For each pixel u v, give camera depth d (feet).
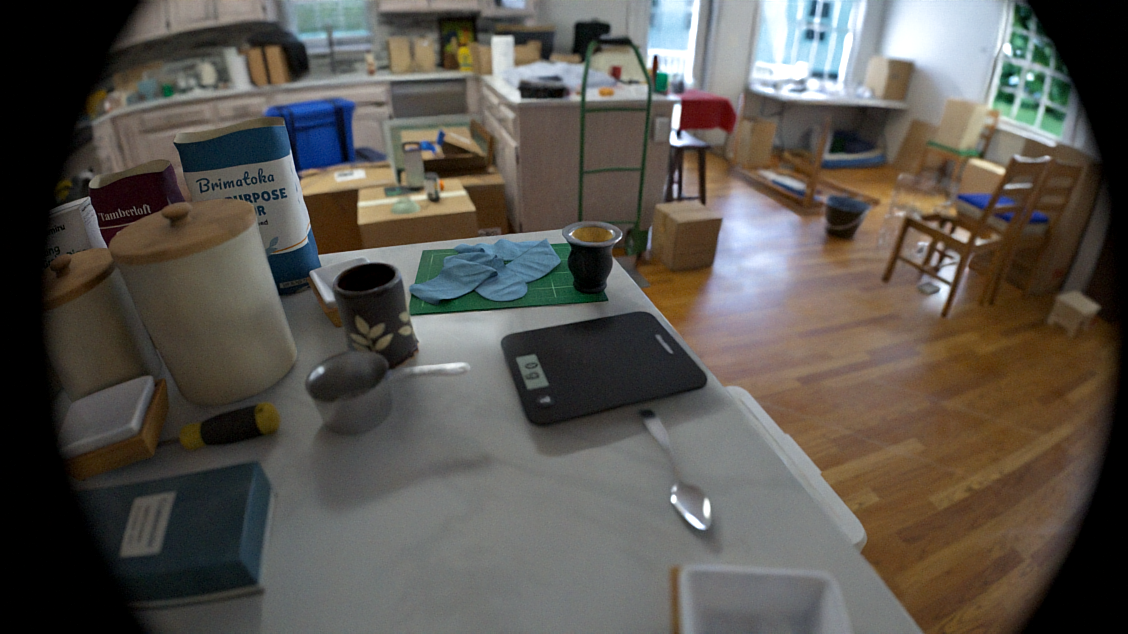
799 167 15.359
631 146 9.028
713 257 9.375
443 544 1.254
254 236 1.583
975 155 13.839
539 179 8.811
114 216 1.880
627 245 9.390
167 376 1.769
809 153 18.162
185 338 1.466
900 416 5.914
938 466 5.188
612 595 1.151
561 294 2.401
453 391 1.776
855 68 17.770
